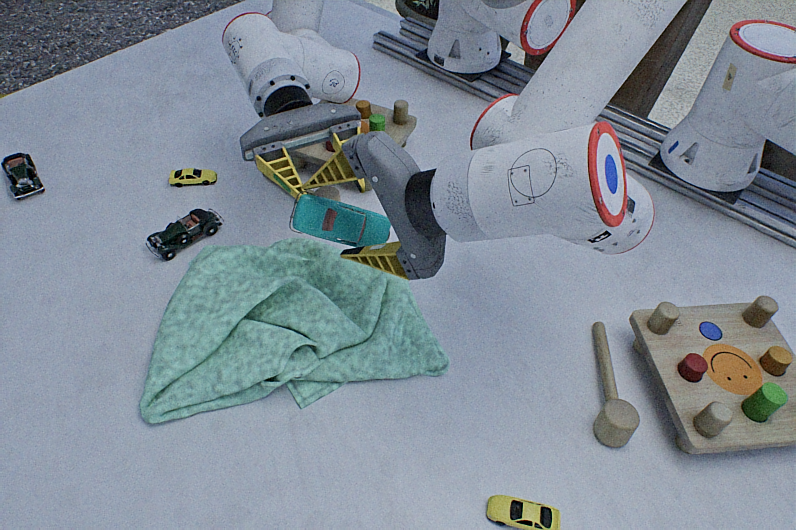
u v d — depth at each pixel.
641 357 0.685
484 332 0.703
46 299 0.716
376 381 0.652
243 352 0.627
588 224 0.401
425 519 0.552
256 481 0.571
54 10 2.773
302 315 0.657
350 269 0.725
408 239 0.522
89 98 1.023
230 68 1.107
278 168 0.643
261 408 0.625
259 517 0.548
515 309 0.728
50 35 2.602
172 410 0.606
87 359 0.659
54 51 2.505
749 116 0.753
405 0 2.198
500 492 0.571
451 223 0.457
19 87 2.302
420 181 0.483
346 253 0.605
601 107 0.523
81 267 0.753
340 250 0.724
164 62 1.116
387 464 0.587
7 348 0.666
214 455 0.588
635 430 0.583
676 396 0.594
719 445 0.560
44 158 0.905
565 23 0.906
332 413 0.624
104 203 0.838
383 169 0.486
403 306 0.676
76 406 0.619
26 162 0.854
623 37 0.484
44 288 0.728
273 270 0.739
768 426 0.575
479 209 0.435
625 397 0.648
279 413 0.622
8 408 0.616
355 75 0.811
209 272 0.699
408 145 0.955
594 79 0.500
